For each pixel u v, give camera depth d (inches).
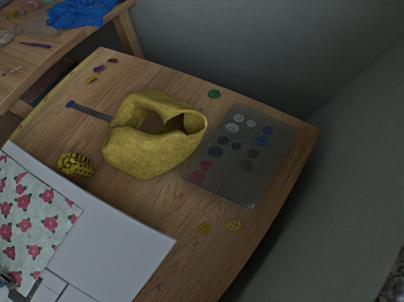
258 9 16.89
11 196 10.72
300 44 18.76
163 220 13.94
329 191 12.74
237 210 14.25
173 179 14.89
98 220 10.70
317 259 9.25
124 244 10.33
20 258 9.55
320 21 15.12
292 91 26.58
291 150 15.76
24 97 41.23
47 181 11.32
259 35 20.12
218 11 19.10
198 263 13.00
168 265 12.91
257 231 13.78
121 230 10.57
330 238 9.52
